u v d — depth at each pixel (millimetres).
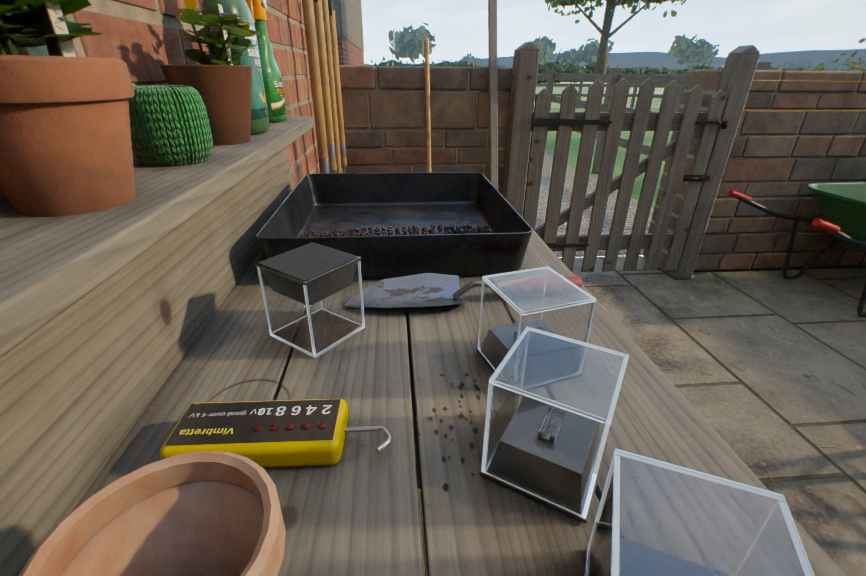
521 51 1986
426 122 2091
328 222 833
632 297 2420
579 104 5904
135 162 443
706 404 1640
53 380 274
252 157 494
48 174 265
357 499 299
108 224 266
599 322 514
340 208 918
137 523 215
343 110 2132
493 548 269
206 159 449
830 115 2361
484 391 401
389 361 441
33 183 265
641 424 365
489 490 306
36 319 191
